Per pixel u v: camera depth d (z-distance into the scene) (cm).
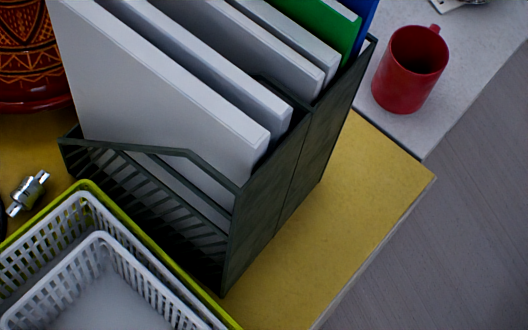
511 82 211.0
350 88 63.2
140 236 73.4
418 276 178.5
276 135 54.4
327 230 83.5
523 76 212.6
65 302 75.3
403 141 91.1
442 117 93.5
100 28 54.0
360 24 54.2
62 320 74.0
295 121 61.0
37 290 65.7
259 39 55.4
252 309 78.0
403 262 179.8
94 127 72.8
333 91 57.1
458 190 191.5
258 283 79.5
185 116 54.8
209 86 56.0
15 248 69.3
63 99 81.3
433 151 196.4
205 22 59.0
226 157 55.3
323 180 86.5
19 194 78.0
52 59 80.7
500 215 189.4
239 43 57.8
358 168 87.9
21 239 69.6
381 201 86.1
